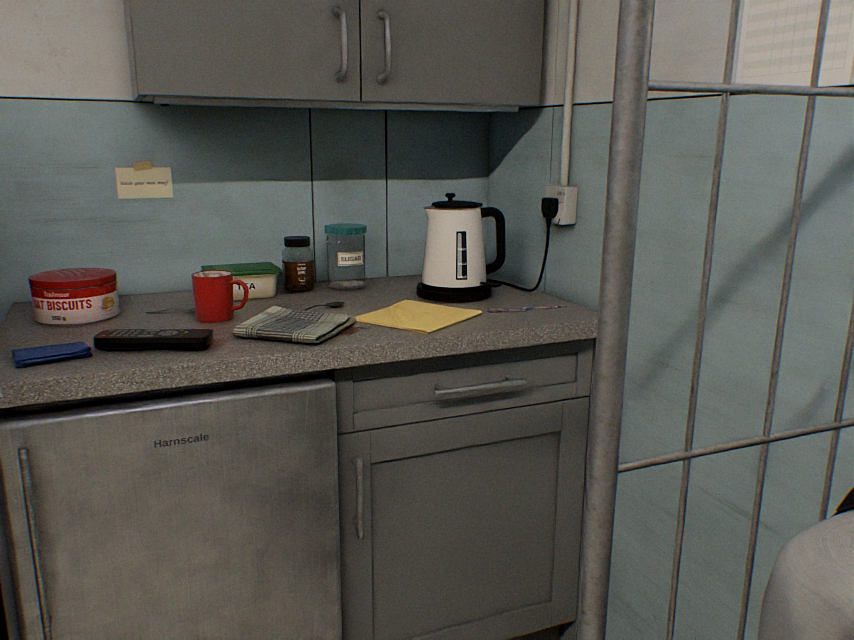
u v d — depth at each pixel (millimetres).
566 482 1656
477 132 1998
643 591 1569
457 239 1669
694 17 1285
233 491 1306
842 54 1034
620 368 566
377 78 1553
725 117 559
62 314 1446
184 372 1222
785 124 1133
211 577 1328
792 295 1150
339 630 1464
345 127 1854
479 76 1642
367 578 1508
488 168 2036
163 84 1397
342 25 1460
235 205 1793
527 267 1888
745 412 1260
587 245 1637
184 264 1779
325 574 1420
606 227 545
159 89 1396
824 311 1100
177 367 1216
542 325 1485
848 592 504
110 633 1279
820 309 1106
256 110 1761
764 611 569
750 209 1210
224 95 1444
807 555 548
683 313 1376
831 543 550
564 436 1622
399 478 1490
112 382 1181
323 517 1389
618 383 568
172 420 1233
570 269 1708
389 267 1990
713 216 578
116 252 1714
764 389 1217
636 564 1582
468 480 1559
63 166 1630
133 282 1744
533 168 1817
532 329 1474
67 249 1672
